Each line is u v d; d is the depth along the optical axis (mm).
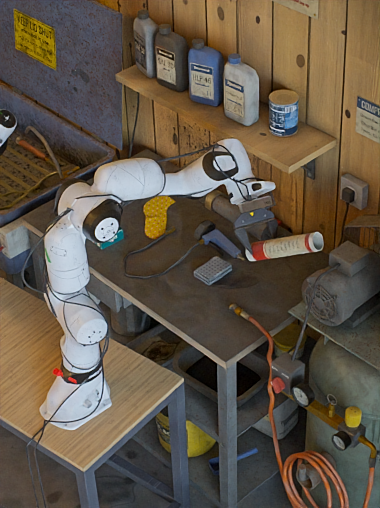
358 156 3315
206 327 3347
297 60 3317
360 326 3141
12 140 4434
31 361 3485
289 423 3919
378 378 3027
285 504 3916
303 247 3066
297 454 3227
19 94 4420
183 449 3599
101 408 3311
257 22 3370
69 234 2954
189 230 3709
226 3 3431
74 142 4231
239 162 3181
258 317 3373
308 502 3472
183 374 3633
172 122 3950
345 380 3056
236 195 3175
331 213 3536
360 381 3035
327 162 3436
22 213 3882
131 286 3501
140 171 2975
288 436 3947
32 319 3635
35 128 4408
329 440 3187
